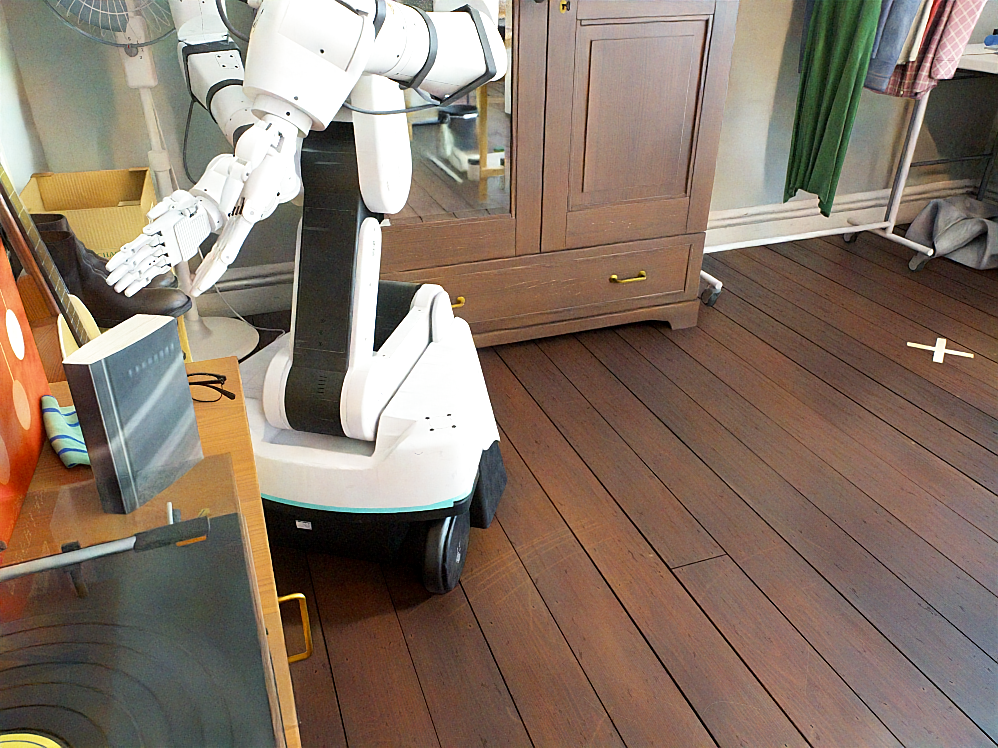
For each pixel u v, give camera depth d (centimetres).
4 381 80.8
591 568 162.2
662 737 128.2
